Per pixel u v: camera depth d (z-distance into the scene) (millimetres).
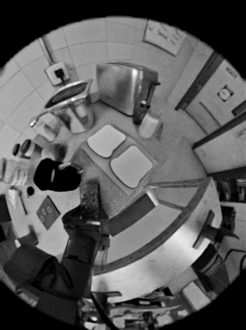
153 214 1069
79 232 111
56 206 211
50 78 93
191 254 140
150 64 223
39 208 197
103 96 241
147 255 154
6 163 92
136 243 978
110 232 791
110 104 262
